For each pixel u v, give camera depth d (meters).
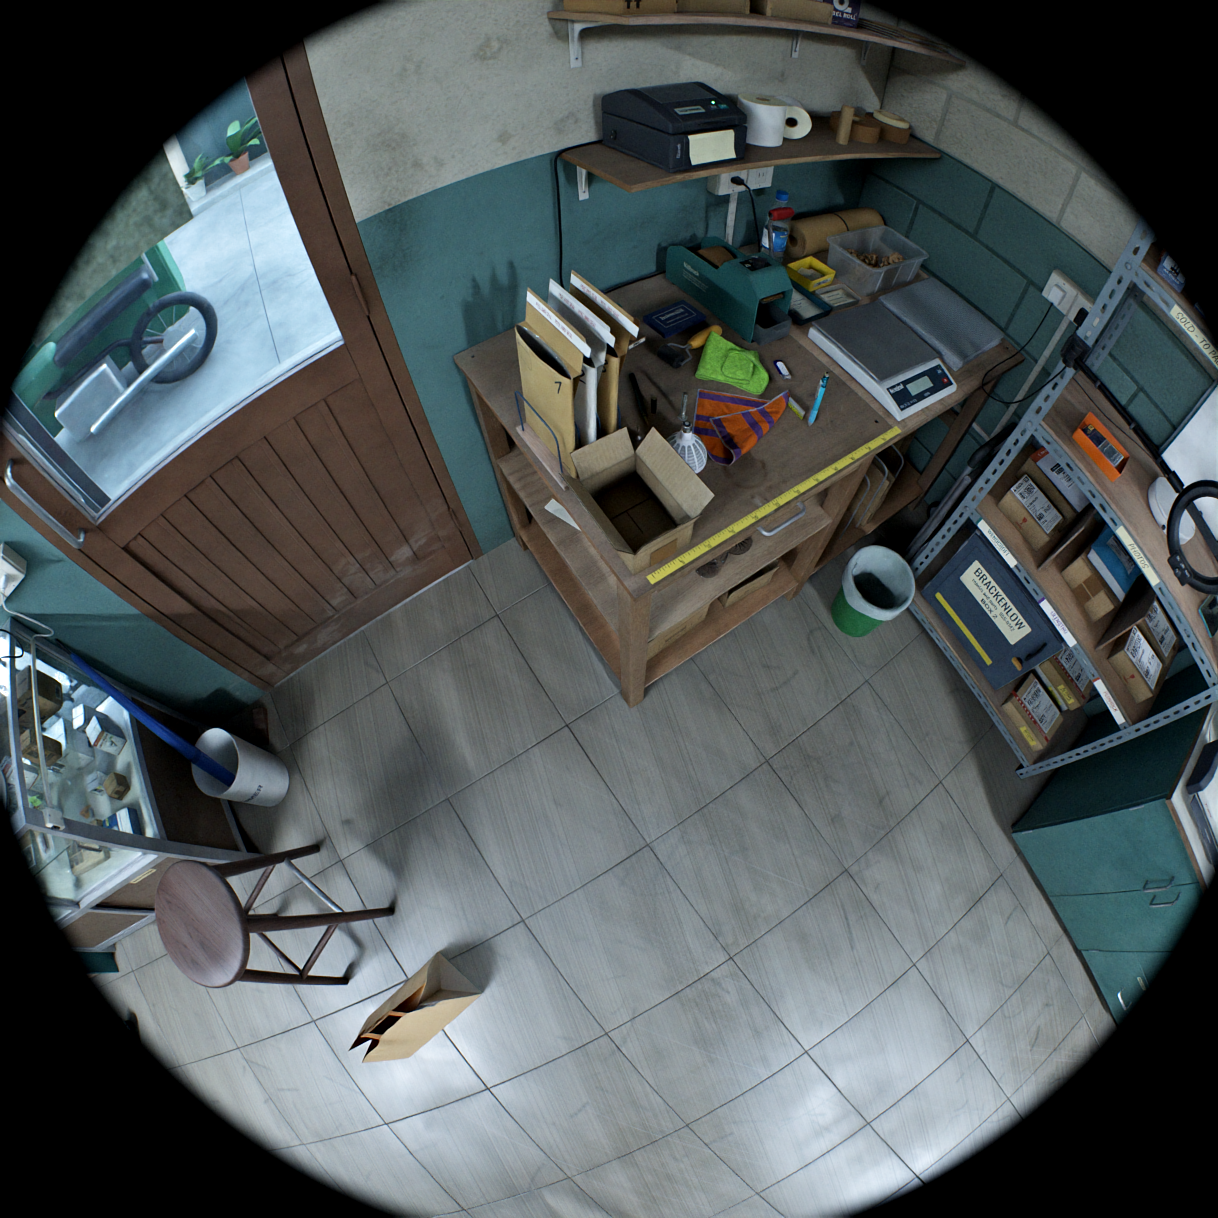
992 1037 1.149
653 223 1.130
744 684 1.671
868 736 1.596
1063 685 1.423
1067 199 0.779
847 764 1.565
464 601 1.788
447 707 1.651
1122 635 1.062
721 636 1.602
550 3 0.540
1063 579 1.157
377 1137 1.058
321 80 0.486
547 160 0.857
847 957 1.330
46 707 0.825
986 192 0.975
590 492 0.956
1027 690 1.468
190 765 1.323
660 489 0.926
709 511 0.967
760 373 1.100
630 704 1.606
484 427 1.319
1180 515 0.634
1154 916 0.821
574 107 0.772
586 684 1.678
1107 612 1.048
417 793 1.545
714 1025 1.266
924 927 1.346
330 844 1.471
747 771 1.567
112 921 1.046
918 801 1.507
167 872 0.835
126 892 1.024
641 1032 1.263
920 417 1.067
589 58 0.681
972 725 1.593
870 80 0.931
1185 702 0.802
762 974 1.326
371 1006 1.268
